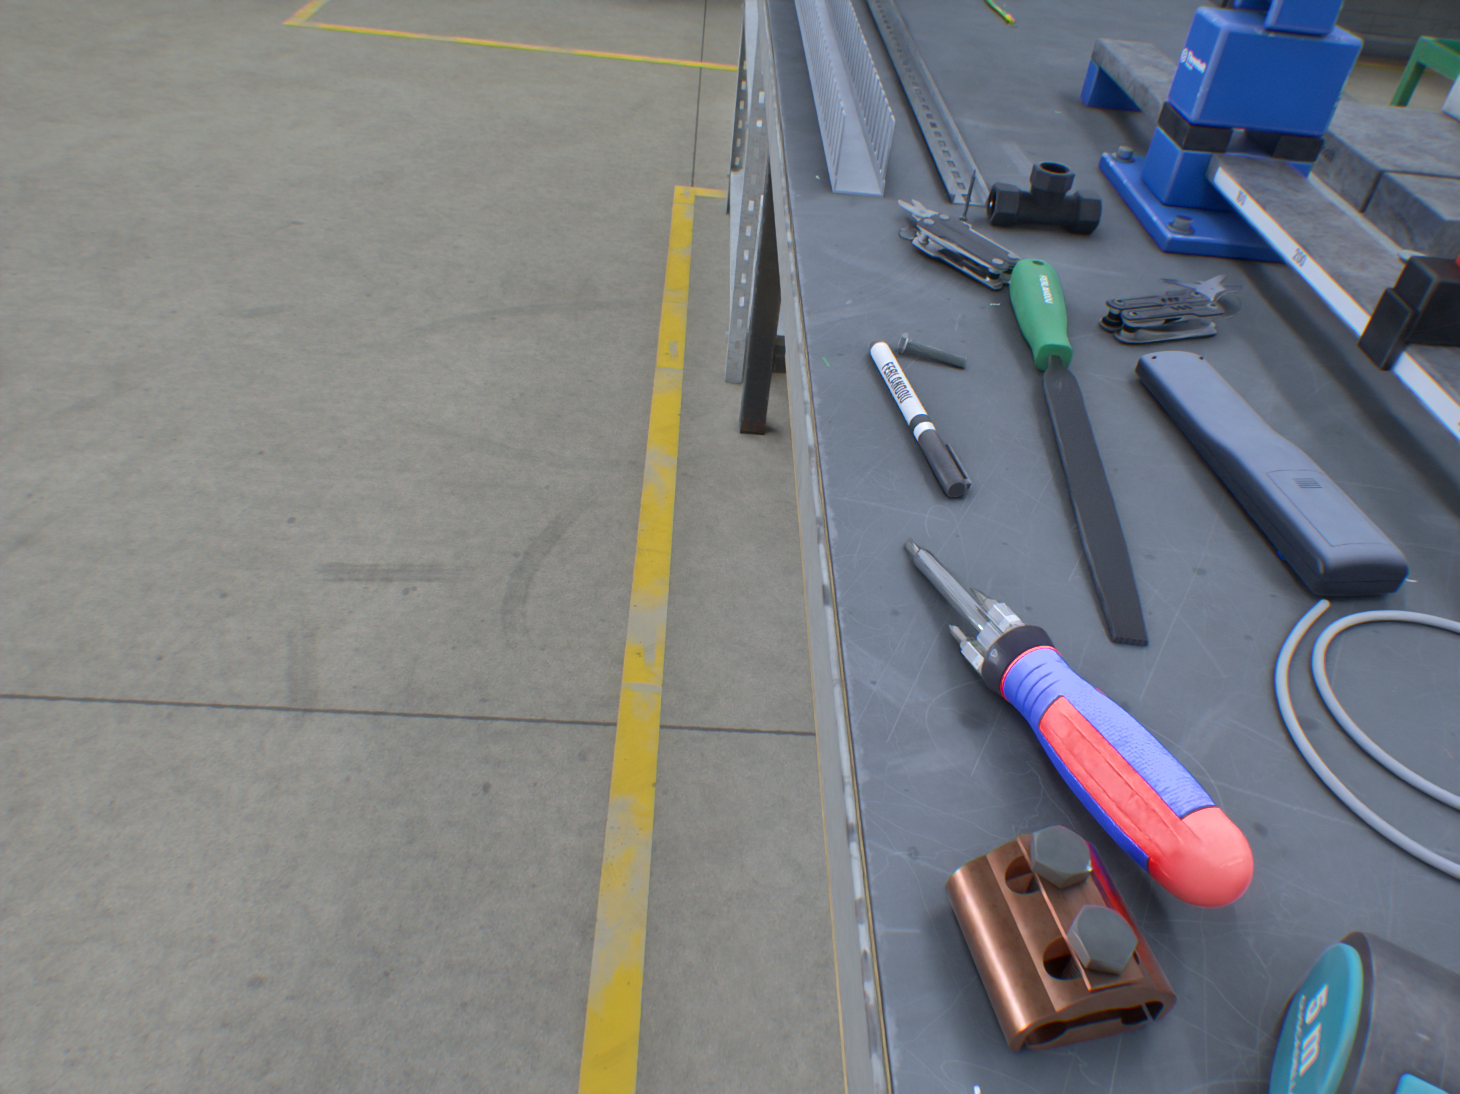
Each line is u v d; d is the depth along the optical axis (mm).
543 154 3127
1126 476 556
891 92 1051
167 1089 1060
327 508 1777
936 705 415
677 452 2010
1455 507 567
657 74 3859
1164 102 846
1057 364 617
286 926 1204
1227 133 805
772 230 1822
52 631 1505
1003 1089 302
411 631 1579
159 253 2407
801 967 1232
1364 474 583
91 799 1303
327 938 1198
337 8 4088
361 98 3336
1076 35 1328
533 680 1529
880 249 750
